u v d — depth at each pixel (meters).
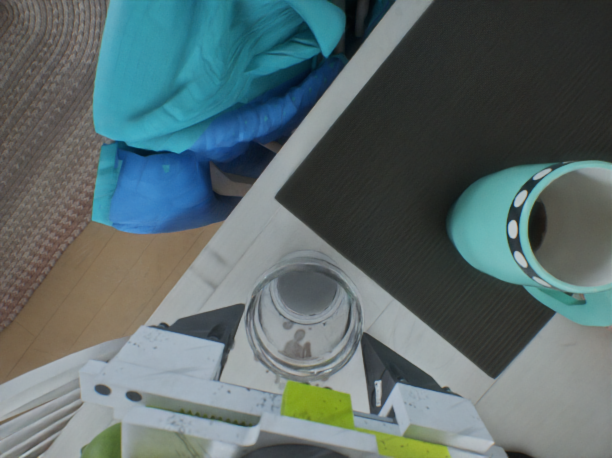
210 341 0.130
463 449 0.124
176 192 0.258
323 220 0.264
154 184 0.236
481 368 0.264
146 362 0.112
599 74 0.249
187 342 0.126
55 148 1.029
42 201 1.042
